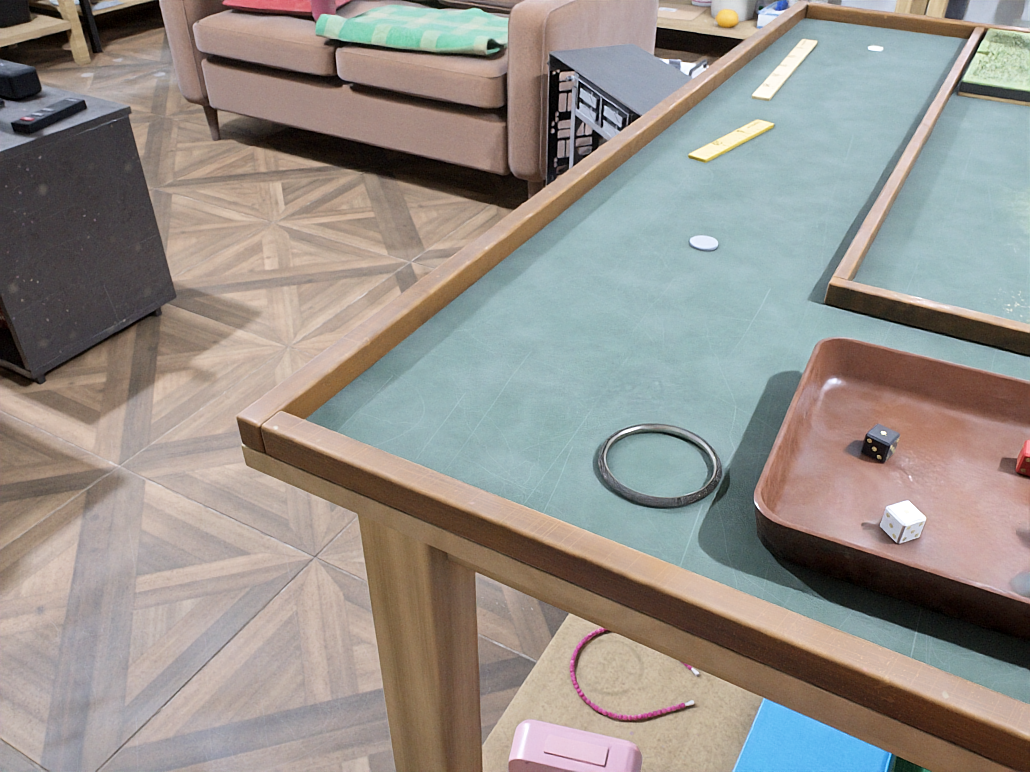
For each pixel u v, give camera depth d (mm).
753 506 514
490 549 487
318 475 532
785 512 505
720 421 579
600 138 2683
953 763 400
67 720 1239
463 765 787
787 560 474
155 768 1183
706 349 648
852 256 726
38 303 1788
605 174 901
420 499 494
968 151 974
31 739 1215
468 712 757
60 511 1574
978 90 1117
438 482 496
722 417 582
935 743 399
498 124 2392
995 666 426
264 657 1328
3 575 1452
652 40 2779
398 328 643
